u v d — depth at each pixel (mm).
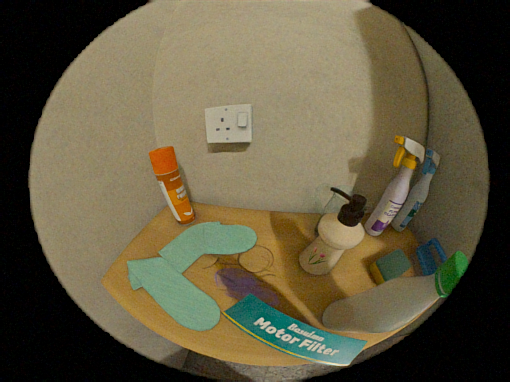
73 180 66
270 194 343
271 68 183
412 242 152
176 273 154
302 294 134
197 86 217
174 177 228
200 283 149
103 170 146
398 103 148
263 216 329
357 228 118
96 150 119
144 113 228
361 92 171
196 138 289
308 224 295
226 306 114
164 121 271
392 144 211
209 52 163
